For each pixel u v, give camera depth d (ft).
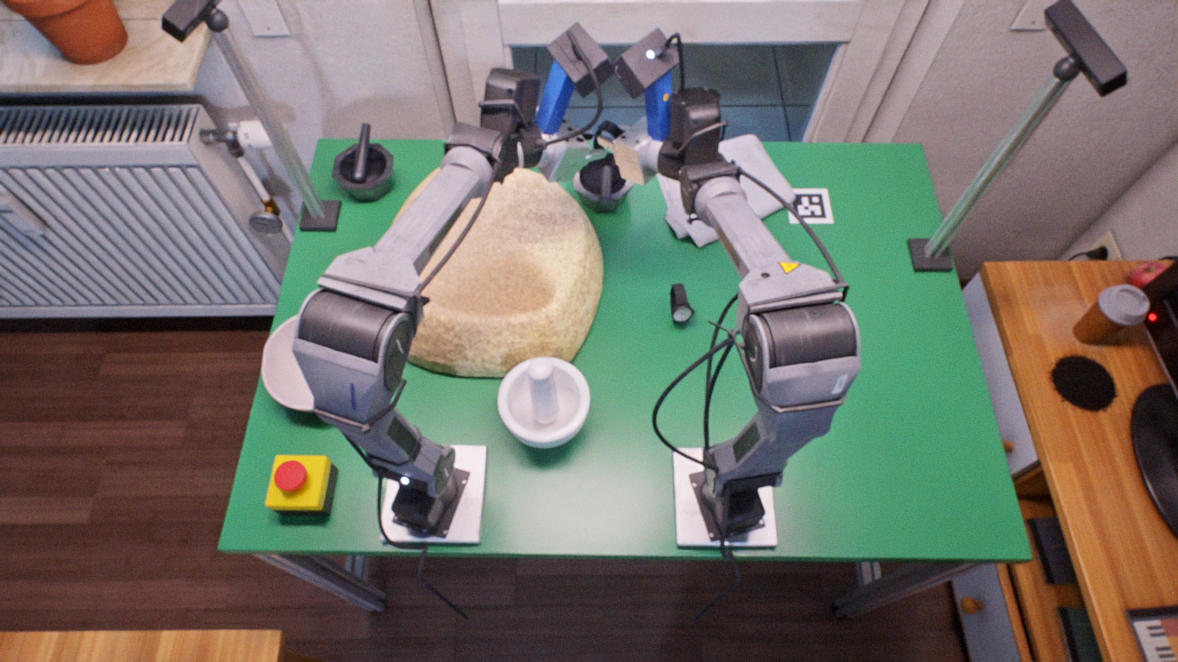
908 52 4.495
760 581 5.302
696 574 5.326
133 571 5.344
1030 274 4.593
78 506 5.571
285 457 3.127
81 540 5.450
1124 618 3.636
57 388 6.034
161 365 6.132
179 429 5.863
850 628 5.150
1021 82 4.330
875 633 5.135
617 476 3.267
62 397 5.996
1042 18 3.908
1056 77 2.720
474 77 4.592
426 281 2.012
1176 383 3.964
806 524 3.164
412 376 3.501
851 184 4.047
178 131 4.169
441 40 4.417
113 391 6.021
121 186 4.438
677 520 3.118
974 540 3.130
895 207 3.971
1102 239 5.456
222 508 5.561
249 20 3.874
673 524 3.165
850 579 5.307
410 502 2.875
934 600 5.237
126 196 4.518
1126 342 4.365
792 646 5.096
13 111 4.246
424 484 2.728
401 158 4.142
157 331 6.285
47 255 5.097
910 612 5.199
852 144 4.184
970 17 3.922
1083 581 3.744
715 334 2.596
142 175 4.346
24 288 5.463
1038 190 5.227
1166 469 3.942
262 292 5.550
